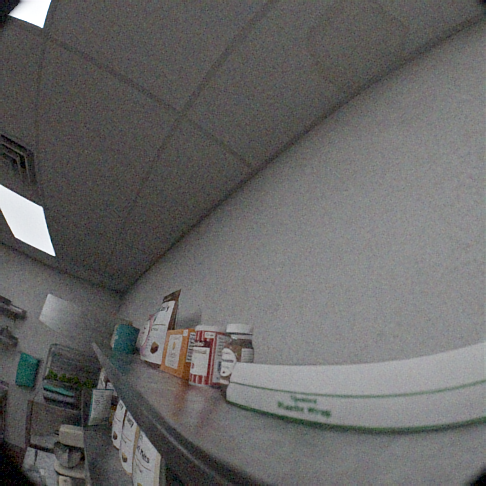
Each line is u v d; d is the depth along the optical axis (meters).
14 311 1.466
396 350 0.240
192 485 0.070
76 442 0.704
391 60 0.430
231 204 0.916
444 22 0.275
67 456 0.582
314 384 0.145
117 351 0.829
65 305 1.246
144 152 0.772
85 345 1.237
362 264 0.343
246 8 0.367
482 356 0.072
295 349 0.370
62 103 0.543
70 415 0.917
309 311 0.386
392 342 0.249
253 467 0.064
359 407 0.110
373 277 0.317
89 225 1.257
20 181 0.869
